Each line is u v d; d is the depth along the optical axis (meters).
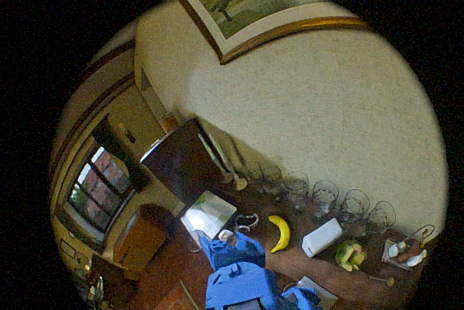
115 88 0.470
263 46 0.161
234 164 0.785
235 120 0.457
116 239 1.091
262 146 0.483
